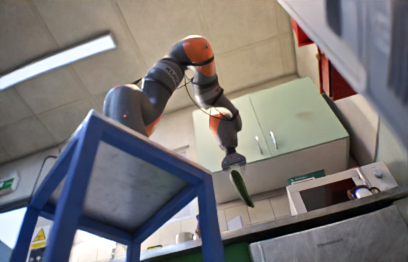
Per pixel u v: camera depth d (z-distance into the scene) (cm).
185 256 117.7
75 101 281.5
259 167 182.6
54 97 277.0
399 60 31.4
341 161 185.3
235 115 144.7
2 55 245.6
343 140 173.8
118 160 80.4
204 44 129.9
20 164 310.5
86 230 93.6
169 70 122.4
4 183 286.1
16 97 273.1
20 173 298.7
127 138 73.0
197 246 115.1
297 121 191.9
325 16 49.1
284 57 270.6
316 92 206.4
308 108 197.5
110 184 86.1
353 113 175.4
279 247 105.3
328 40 52.0
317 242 102.5
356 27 40.0
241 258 110.6
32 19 229.9
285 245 105.1
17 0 218.5
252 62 271.3
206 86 137.1
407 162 125.3
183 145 255.4
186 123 276.3
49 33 238.6
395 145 133.5
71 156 73.4
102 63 259.8
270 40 259.1
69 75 264.3
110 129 71.1
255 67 274.8
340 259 95.9
